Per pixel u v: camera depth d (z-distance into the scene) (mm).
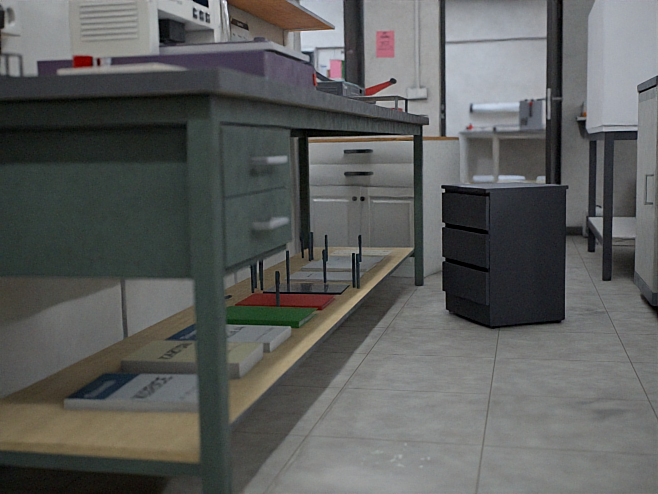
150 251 1589
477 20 11082
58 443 1636
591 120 5304
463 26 11129
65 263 1630
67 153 1602
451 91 11317
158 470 1592
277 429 2308
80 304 2436
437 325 3582
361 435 2246
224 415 1557
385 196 4895
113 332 2633
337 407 2490
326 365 2968
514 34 11004
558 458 2056
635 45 4433
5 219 1647
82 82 1493
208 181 1496
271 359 2247
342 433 2265
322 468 2023
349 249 4575
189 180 1504
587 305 3949
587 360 2964
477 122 11291
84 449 1620
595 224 5289
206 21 2312
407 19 6954
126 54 1989
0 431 1713
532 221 3497
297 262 4107
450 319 3698
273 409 2484
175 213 1570
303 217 4671
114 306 2638
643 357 2989
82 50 2011
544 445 2145
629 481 1909
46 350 2265
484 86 11218
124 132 1574
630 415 2364
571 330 3436
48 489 1930
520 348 3155
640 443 2146
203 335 1532
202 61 1951
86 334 2471
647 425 2279
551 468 1994
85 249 1618
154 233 1583
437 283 4653
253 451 2145
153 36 1990
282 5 3687
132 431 1696
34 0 2200
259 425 2344
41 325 2240
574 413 2392
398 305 4043
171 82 1458
